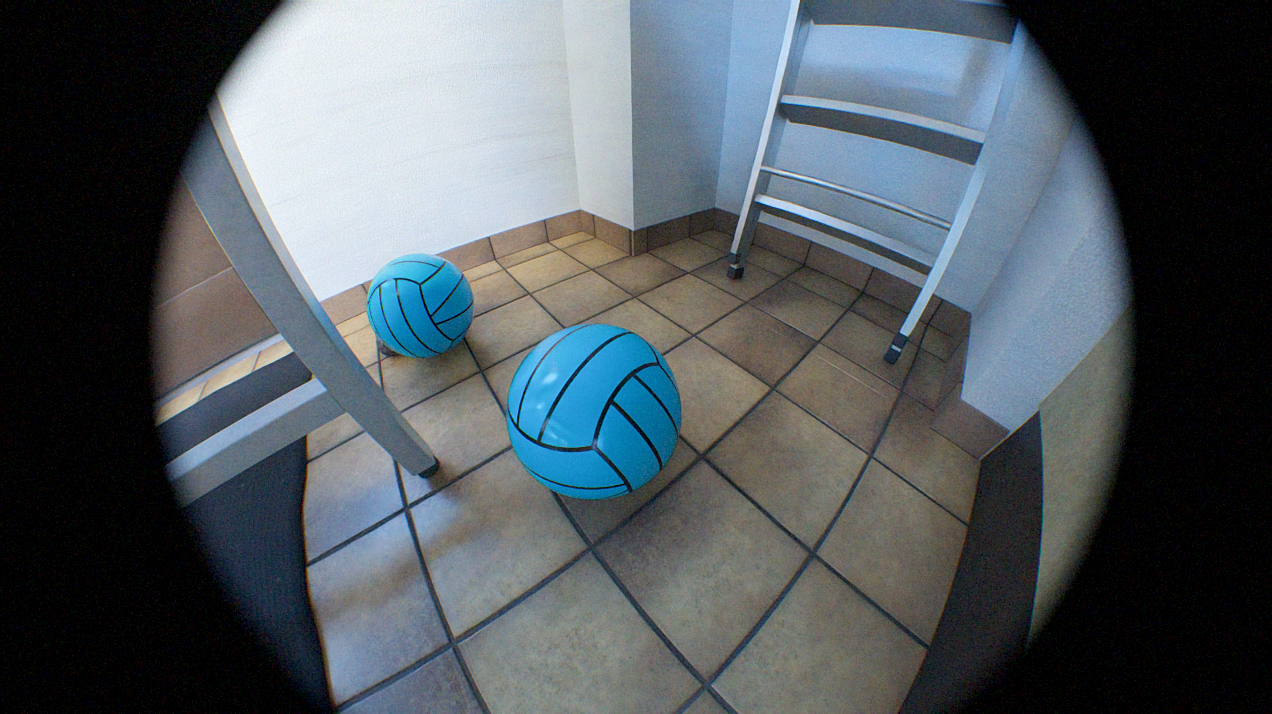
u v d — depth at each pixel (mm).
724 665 249
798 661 242
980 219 507
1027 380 308
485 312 743
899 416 484
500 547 344
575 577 322
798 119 591
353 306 728
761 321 703
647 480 325
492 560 331
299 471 381
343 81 464
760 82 753
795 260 947
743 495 402
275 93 379
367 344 649
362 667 210
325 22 369
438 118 653
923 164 556
